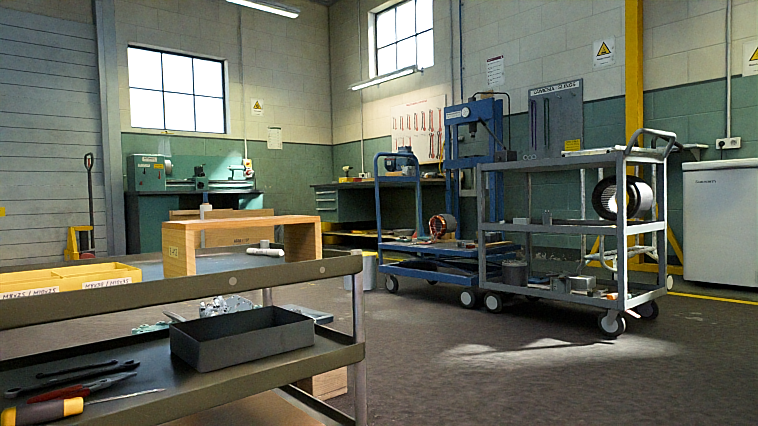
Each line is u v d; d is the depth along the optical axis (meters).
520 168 2.520
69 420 0.753
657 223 2.373
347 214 6.356
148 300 0.753
